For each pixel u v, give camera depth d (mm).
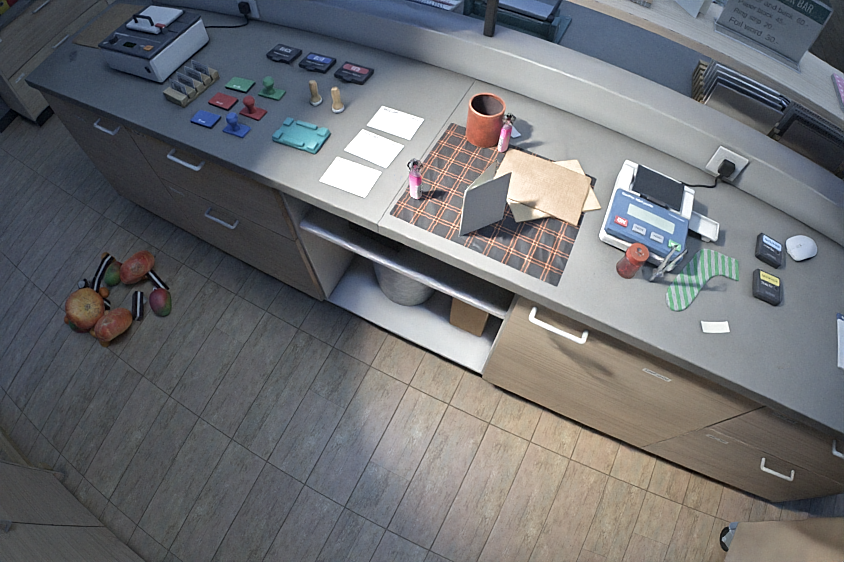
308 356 1744
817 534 913
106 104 1151
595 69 1059
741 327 867
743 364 829
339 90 1154
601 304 886
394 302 1723
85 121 1351
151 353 1717
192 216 1630
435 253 952
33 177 2164
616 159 1068
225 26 1310
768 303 895
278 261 1566
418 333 1678
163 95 1158
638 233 889
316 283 1601
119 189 1874
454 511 1495
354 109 1120
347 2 1176
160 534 1391
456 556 1422
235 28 1309
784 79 728
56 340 1715
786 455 1011
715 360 833
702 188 1040
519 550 1433
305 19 1247
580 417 1485
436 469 1563
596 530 1461
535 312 982
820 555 852
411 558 1415
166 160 1280
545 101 1143
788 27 708
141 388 1646
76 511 1241
